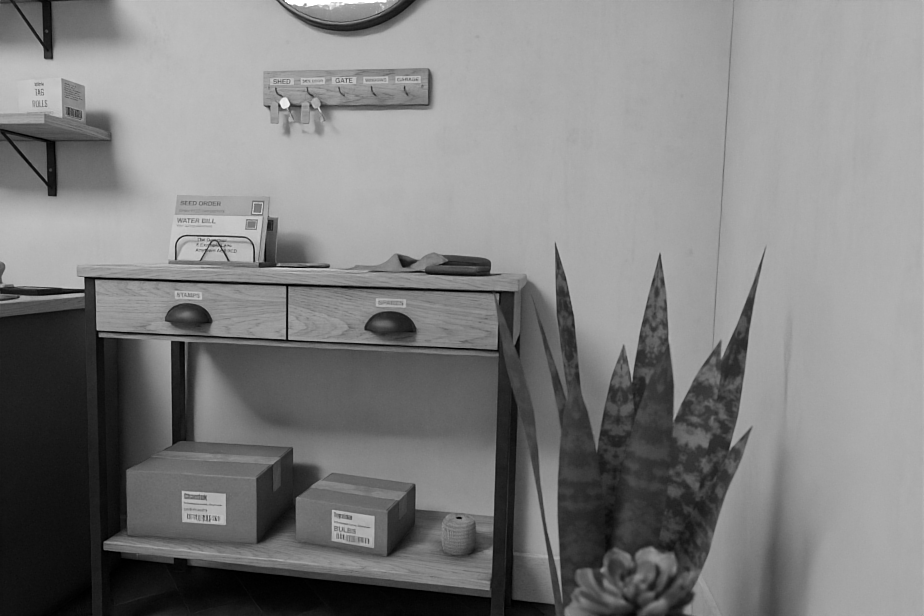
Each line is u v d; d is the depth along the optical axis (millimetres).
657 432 767
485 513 1563
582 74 1444
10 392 1316
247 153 1580
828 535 831
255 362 1623
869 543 727
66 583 1492
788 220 1016
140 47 1601
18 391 1336
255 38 1553
